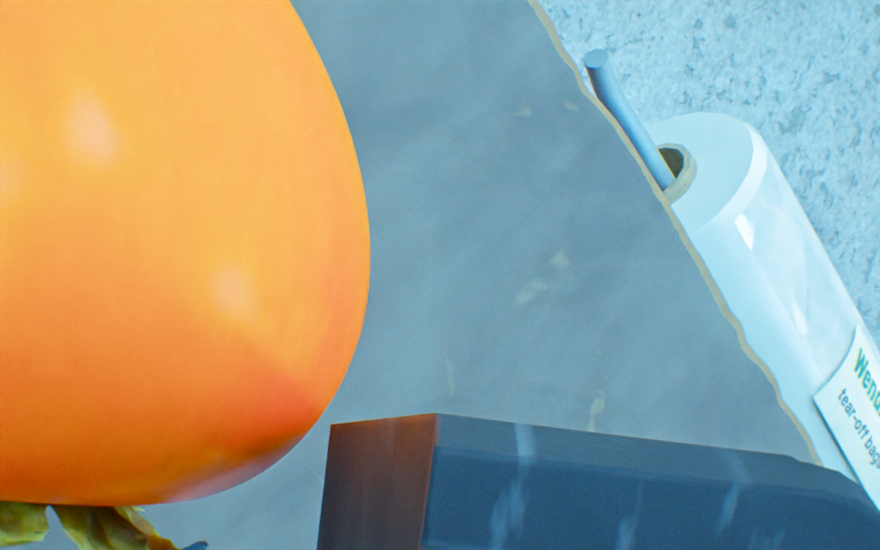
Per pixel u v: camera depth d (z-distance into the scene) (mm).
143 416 134
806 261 435
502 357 303
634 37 1270
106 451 135
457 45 282
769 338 432
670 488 84
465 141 288
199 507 277
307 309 142
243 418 141
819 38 1376
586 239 307
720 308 330
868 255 1472
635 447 88
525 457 84
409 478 97
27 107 129
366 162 278
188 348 133
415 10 276
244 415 141
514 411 308
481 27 284
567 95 297
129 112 132
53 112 129
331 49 270
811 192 1413
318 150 145
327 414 286
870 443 462
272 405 143
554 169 300
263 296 137
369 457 117
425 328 293
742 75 1338
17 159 128
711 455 88
